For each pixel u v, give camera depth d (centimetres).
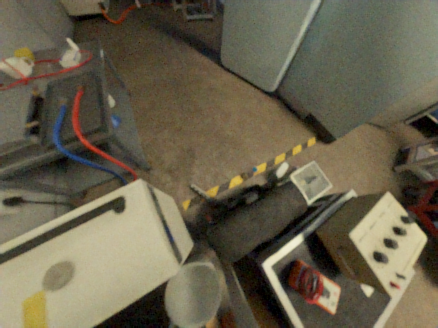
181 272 59.5
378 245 35.5
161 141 93.4
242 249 45.6
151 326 52.6
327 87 87.6
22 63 50.2
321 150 106.0
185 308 45.6
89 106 49.5
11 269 25.8
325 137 106.0
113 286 27.3
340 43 70.1
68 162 71.4
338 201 58.0
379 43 57.3
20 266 26.3
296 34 78.9
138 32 161.5
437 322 61.7
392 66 57.2
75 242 29.8
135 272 29.0
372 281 33.9
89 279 27.2
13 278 25.2
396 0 47.3
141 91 112.9
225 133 102.0
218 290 46.0
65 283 25.4
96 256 29.3
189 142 95.4
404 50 51.8
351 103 79.5
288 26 78.4
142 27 169.0
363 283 36.9
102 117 48.3
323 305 37.5
